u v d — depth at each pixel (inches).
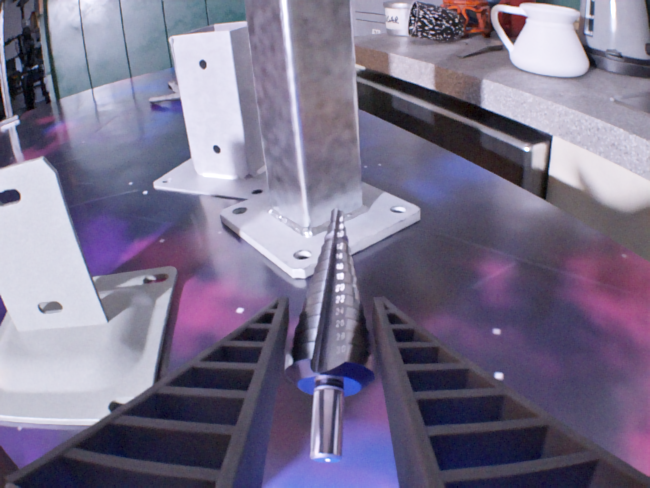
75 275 10.63
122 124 29.85
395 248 14.60
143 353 11.05
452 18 32.90
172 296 13.22
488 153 25.57
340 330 6.06
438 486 2.65
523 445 3.32
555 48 23.63
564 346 10.44
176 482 2.72
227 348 4.94
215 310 12.66
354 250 14.45
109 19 50.36
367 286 13.11
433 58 29.24
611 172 19.85
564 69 23.76
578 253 13.57
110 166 23.05
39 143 29.41
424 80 28.92
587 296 11.85
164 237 16.25
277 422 9.42
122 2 49.89
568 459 2.78
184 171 21.07
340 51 13.09
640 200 18.64
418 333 5.41
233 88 17.68
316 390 5.91
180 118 29.15
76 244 10.24
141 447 3.31
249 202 17.27
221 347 4.92
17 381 9.92
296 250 14.28
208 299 13.10
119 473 2.72
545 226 15.03
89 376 10.14
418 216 15.78
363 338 6.09
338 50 13.04
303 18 11.95
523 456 3.34
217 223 16.80
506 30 37.52
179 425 3.32
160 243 15.92
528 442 3.31
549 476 2.74
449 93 27.08
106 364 10.38
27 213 9.64
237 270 14.21
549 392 9.36
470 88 25.24
